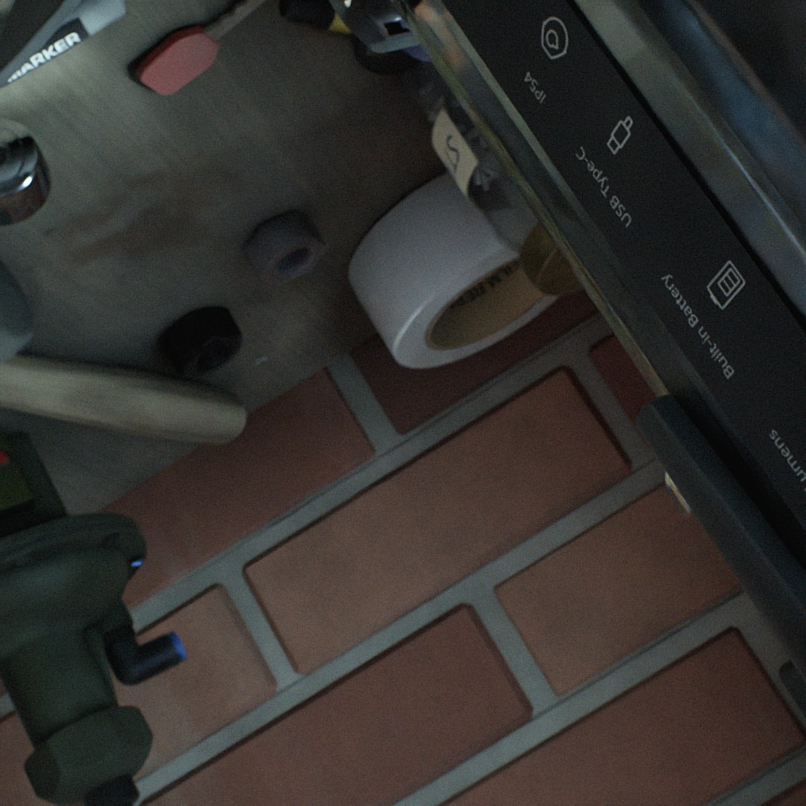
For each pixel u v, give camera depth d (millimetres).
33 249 598
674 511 822
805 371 182
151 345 724
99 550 704
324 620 849
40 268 613
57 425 747
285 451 879
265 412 887
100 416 679
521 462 845
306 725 838
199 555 876
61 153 552
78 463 799
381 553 851
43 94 518
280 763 837
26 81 507
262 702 852
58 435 757
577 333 859
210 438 784
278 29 556
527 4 202
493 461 849
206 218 647
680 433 199
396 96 642
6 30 421
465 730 819
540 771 807
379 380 876
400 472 859
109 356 712
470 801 811
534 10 202
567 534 835
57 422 744
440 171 724
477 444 853
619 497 833
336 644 845
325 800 827
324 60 590
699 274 191
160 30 521
